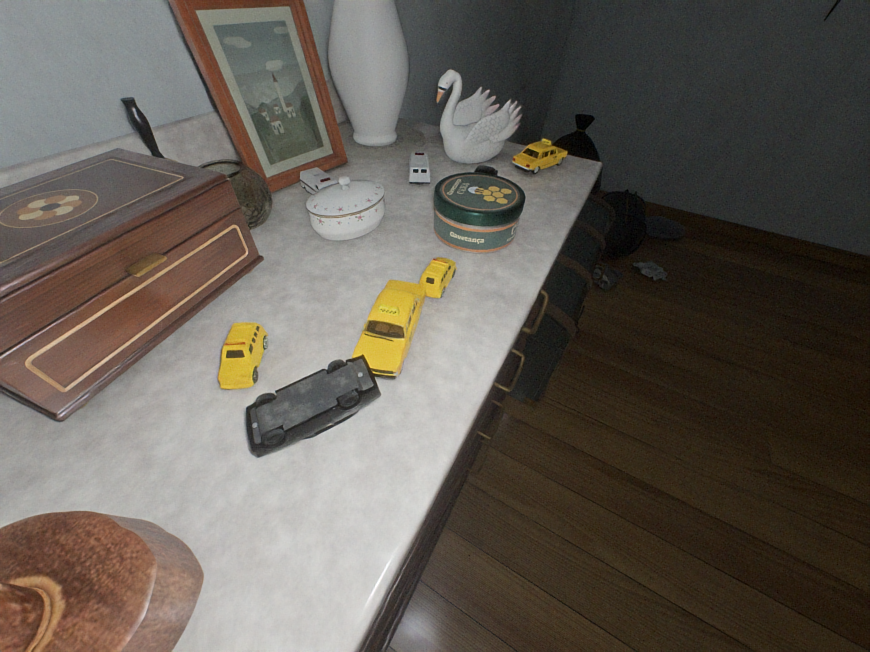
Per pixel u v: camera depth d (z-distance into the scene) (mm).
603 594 889
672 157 2055
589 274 1107
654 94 1920
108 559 138
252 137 413
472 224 342
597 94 2046
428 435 224
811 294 1780
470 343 280
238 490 197
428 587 887
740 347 1506
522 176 512
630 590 897
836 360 1472
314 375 219
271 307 302
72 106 365
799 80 1631
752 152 1868
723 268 1916
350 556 177
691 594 895
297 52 425
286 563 174
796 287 1817
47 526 145
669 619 859
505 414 1240
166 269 246
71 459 206
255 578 169
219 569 171
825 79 1591
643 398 1307
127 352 238
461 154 506
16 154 344
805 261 1991
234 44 372
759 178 1919
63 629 123
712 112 1848
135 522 163
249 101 399
